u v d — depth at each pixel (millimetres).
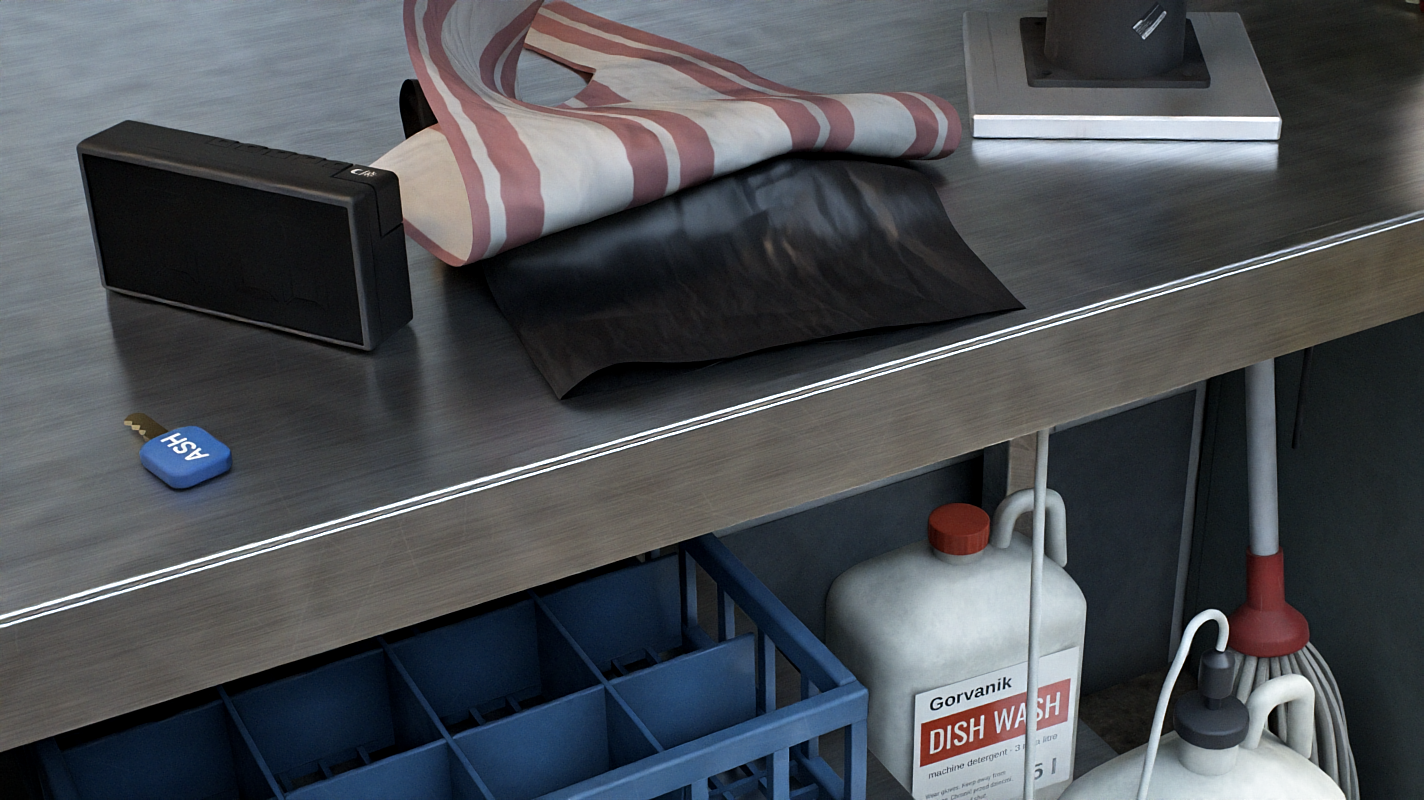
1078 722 1794
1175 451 1997
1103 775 1402
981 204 972
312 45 1167
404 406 824
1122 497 1991
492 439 801
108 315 895
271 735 1185
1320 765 1836
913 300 887
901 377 844
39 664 717
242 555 737
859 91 1093
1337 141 1025
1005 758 1630
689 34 1170
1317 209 960
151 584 724
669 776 1071
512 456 783
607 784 1055
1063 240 938
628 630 1280
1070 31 1057
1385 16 1171
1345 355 1791
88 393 838
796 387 823
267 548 741
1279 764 1392
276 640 759
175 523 756
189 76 1131
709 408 810
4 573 731
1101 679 2094
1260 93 1047
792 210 927
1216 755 1365
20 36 1189
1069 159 1013
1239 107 1032
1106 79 1056
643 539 818
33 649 714
